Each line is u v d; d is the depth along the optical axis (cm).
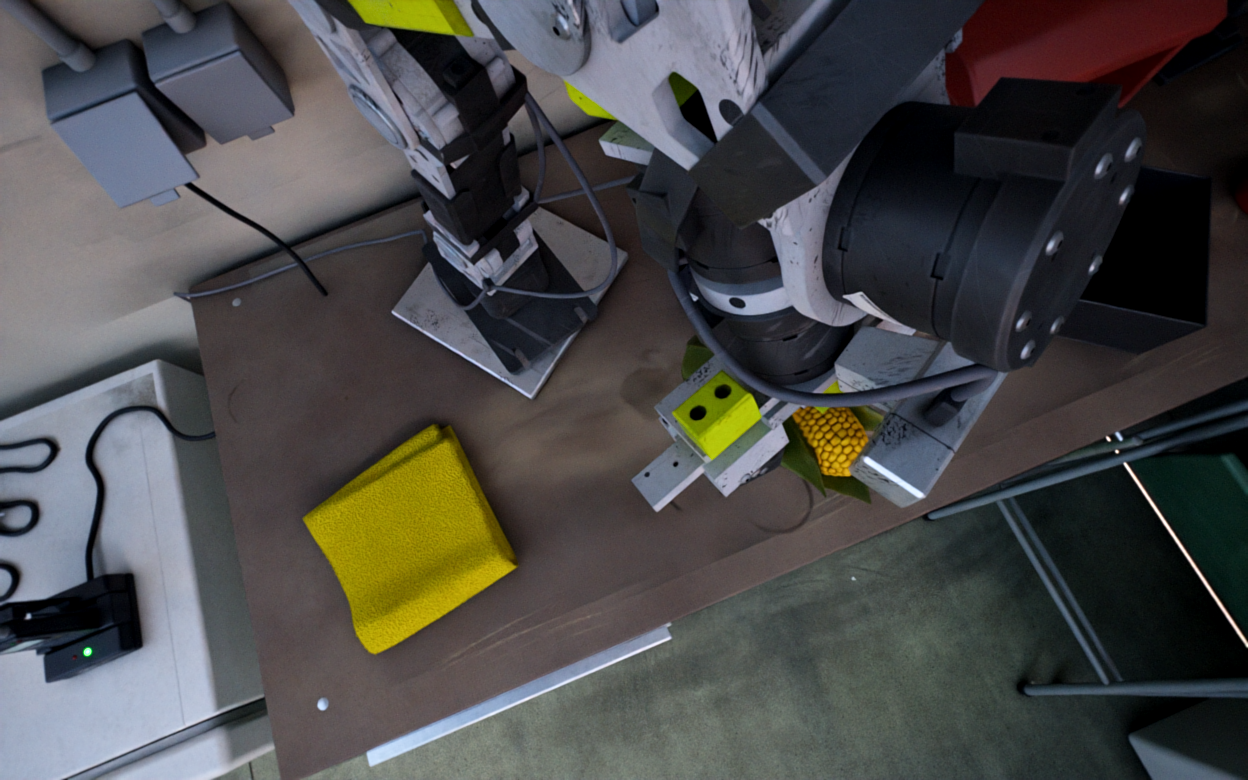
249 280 74.9
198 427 82.6
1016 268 11.9
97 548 73.4
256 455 68.8
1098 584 138.0
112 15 47.8
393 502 63.6
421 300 70.9
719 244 19.5
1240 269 65.3
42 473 76.9
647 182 17.7
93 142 48.8
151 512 74.2
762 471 31.4
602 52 13.4
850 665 137.5
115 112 48.1
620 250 70.6
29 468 76.6
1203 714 123.5
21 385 84.0
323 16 24.8
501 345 67.3
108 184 50.6
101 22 47.9
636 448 65.3
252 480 67.9
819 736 134.0
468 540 61.6
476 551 60.7
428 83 30.3
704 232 19.4
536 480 65.2
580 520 63.6
